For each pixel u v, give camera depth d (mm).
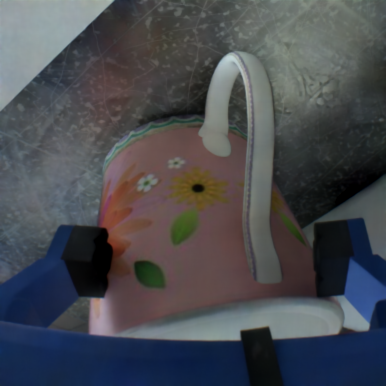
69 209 218
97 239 136
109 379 81
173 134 185
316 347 84
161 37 177
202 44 181
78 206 217
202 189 156
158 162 172
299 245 146
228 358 84
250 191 141
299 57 191
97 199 216
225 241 136
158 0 169
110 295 133
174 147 178
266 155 145
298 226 160
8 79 175
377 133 224
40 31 167
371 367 76
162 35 176
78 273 129
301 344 86
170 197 155
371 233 205
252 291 120
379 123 221
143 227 147
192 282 124
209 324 119
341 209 225
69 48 173
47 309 123
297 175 230
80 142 197
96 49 175
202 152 174
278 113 205
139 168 173
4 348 89
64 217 220
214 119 183
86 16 166
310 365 80
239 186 160
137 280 130
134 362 85
